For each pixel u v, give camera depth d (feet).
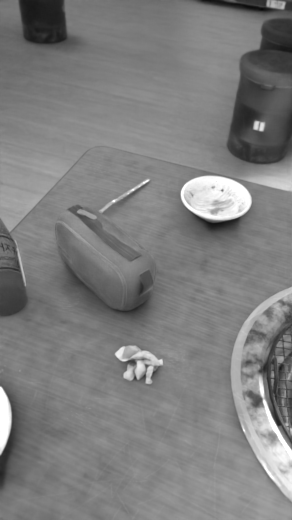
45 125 7.950
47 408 1.753
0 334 1.980
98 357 1.926
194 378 1.884
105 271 1.952
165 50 10.792
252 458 1.666
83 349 1.950
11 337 1.973
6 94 8.676
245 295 2.230
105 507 1.520
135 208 2.667
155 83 9.458
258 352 1.986
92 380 1.848
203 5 13.489
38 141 7.565
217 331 2.063
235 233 2.562
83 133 7.845
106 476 1.590
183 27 12.016
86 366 1.892
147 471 1.610
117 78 9.511
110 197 2.727
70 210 2.117
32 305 2.104
